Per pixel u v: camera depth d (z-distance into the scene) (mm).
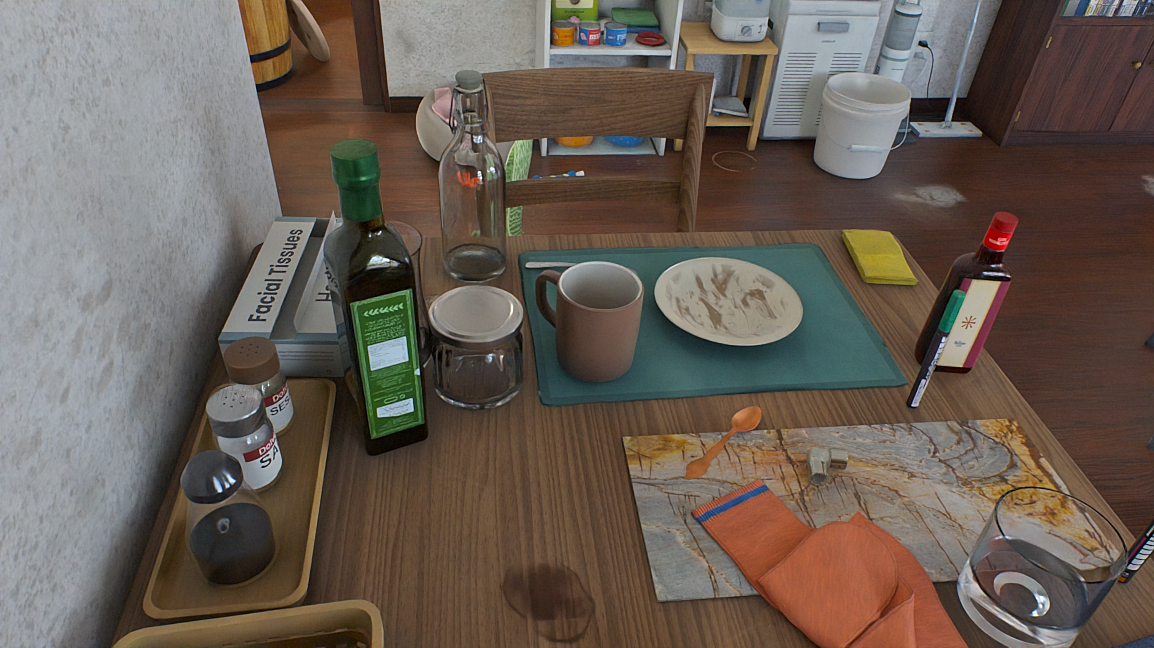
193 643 519
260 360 658
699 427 754
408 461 703
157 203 697
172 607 577
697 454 723
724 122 2762
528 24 2792
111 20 621
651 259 970
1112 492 1672
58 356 526
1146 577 650
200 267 799
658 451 723
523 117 1283
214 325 835
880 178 2721
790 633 593
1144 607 628
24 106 497
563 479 696
